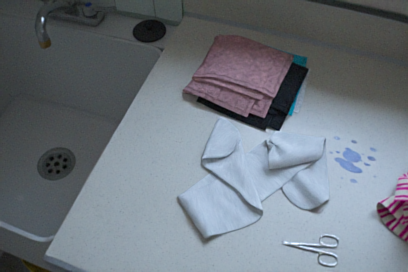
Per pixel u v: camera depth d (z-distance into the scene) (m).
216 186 0.716
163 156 0.759
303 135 0.760
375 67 0.874
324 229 0.670
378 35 0.849
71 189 1.150
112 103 1.220
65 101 1.297
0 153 1.225
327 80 0.855
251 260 0.645
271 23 0.923
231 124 0.789
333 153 0.753
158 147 0.770
